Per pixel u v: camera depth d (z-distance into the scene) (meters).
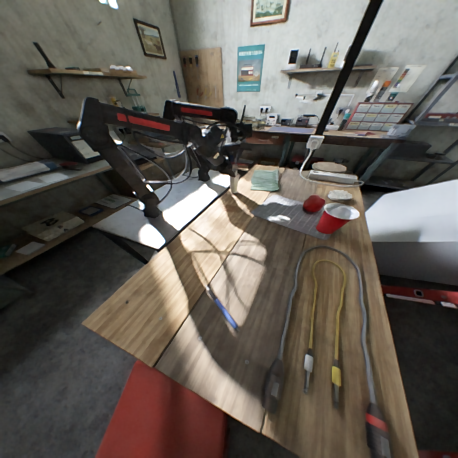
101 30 1.246
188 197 0.769
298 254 0.474
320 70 1.464
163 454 0.366
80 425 0.641
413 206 1.137
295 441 0.221
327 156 2.181
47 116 1.174
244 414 0.240
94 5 1.166
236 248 0.494
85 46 1.205
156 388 0.448
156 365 0.284
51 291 1.076
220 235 0.539
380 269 1.022
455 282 0.779
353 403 0.247
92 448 0.599
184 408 0.420
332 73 1.567
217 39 1.669
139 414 0.412
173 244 0.509
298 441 0.221
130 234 0.571
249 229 0.561
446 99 1.443
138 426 0.397
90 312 0.971
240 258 0.464
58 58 1.116
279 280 0.409
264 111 2.000
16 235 1.270
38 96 1.103
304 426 0.231
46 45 1.052
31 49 1.009
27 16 0.955
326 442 0.220
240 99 2.021
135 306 0.362
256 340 0.311
